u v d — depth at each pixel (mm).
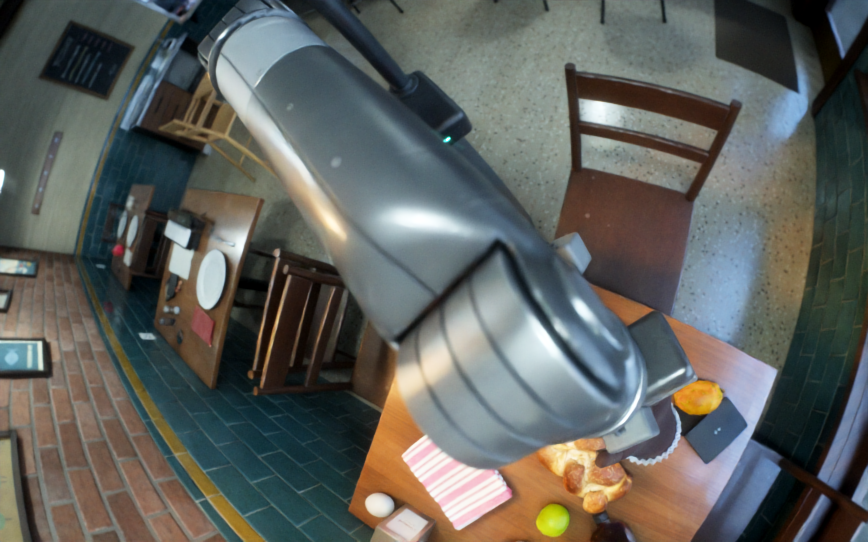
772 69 719
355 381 1228
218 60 143
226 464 861
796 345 830
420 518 764
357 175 107
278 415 1278
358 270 119
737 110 368
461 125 695
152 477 661
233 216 1150
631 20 1050
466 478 727
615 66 1141
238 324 2222
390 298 122
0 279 955
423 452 772
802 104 680
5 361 584
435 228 103
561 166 1310
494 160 1447
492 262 101
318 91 115
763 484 625
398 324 129
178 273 1372
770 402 924
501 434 103
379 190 104
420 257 110
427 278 115
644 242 802
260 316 2164
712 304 1051
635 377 130
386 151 106
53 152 1457
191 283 1298
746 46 762
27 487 370
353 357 1544
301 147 117
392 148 106
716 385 471
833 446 458
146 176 2448
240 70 132
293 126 118
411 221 104
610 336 92
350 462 1161
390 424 824
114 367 999
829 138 570
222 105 1656
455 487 737
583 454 578
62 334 958
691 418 528
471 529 731
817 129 650
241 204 1128
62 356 846
